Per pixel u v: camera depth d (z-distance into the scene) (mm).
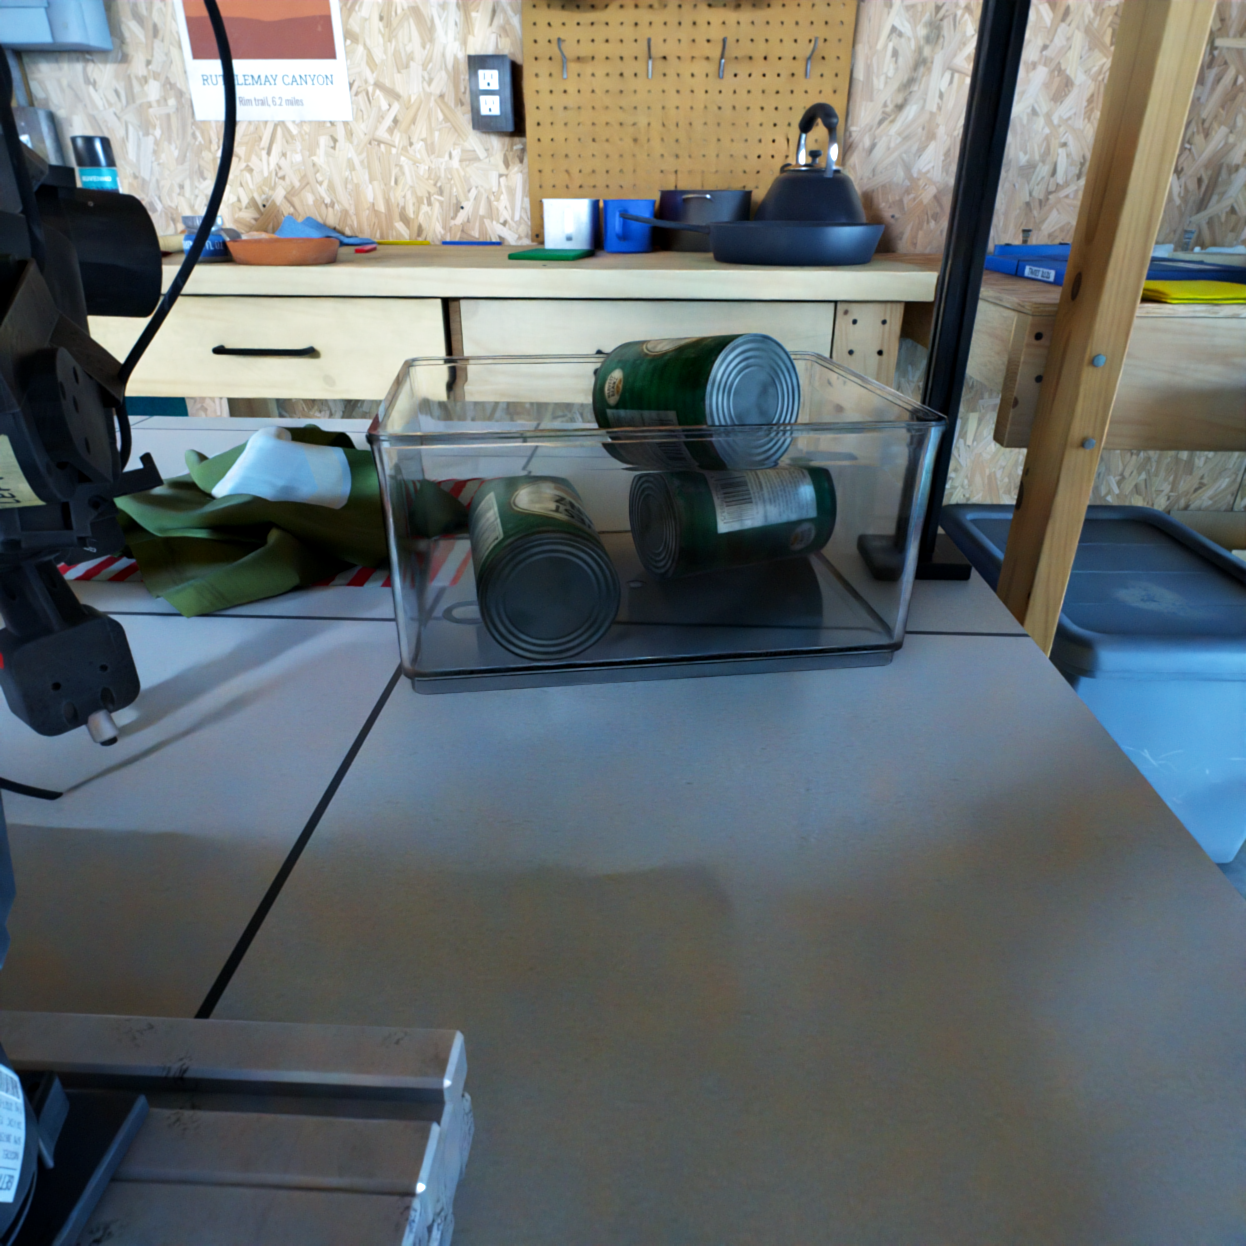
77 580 564
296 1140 190
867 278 1117
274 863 327
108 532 447
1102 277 789
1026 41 1504
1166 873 324
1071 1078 248
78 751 391
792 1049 256
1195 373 903
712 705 429
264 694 437
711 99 1545
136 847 334
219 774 376
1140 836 343
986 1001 272
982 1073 250
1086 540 1498
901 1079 248
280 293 1161
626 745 398
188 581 556
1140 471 1830
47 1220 170
